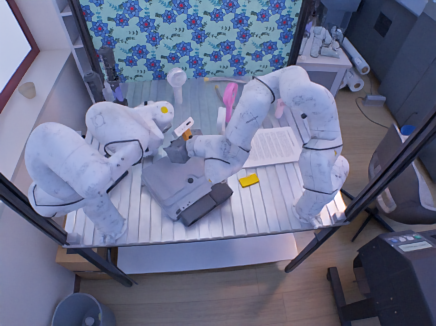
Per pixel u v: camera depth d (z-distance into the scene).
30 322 1.072
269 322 1.542
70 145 0.429
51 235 0.813
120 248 1.553
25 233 1.126
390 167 0.708
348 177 2.197
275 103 1.366
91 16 1.093
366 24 3.071
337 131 0.674
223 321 1.541
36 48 1.586
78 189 0.435
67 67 1.609
